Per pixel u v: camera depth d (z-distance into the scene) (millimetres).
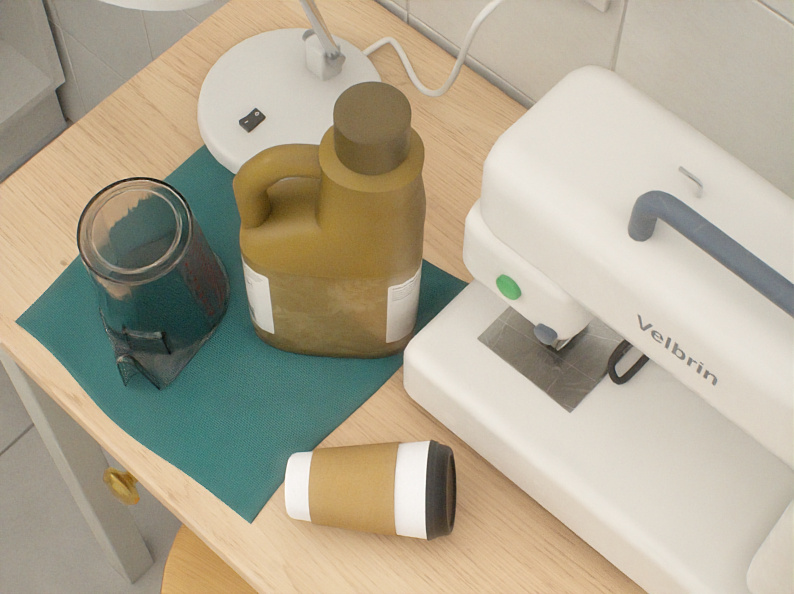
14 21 1839
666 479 906
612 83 798
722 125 986
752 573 845
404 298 950
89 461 1415
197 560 1267
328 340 996
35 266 1065
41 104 1968
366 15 1184
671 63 980
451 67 1158
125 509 1558
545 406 931
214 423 1004
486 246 836
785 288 687
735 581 873
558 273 799
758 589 844
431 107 1138
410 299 958
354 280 916
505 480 986
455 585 949
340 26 1178
